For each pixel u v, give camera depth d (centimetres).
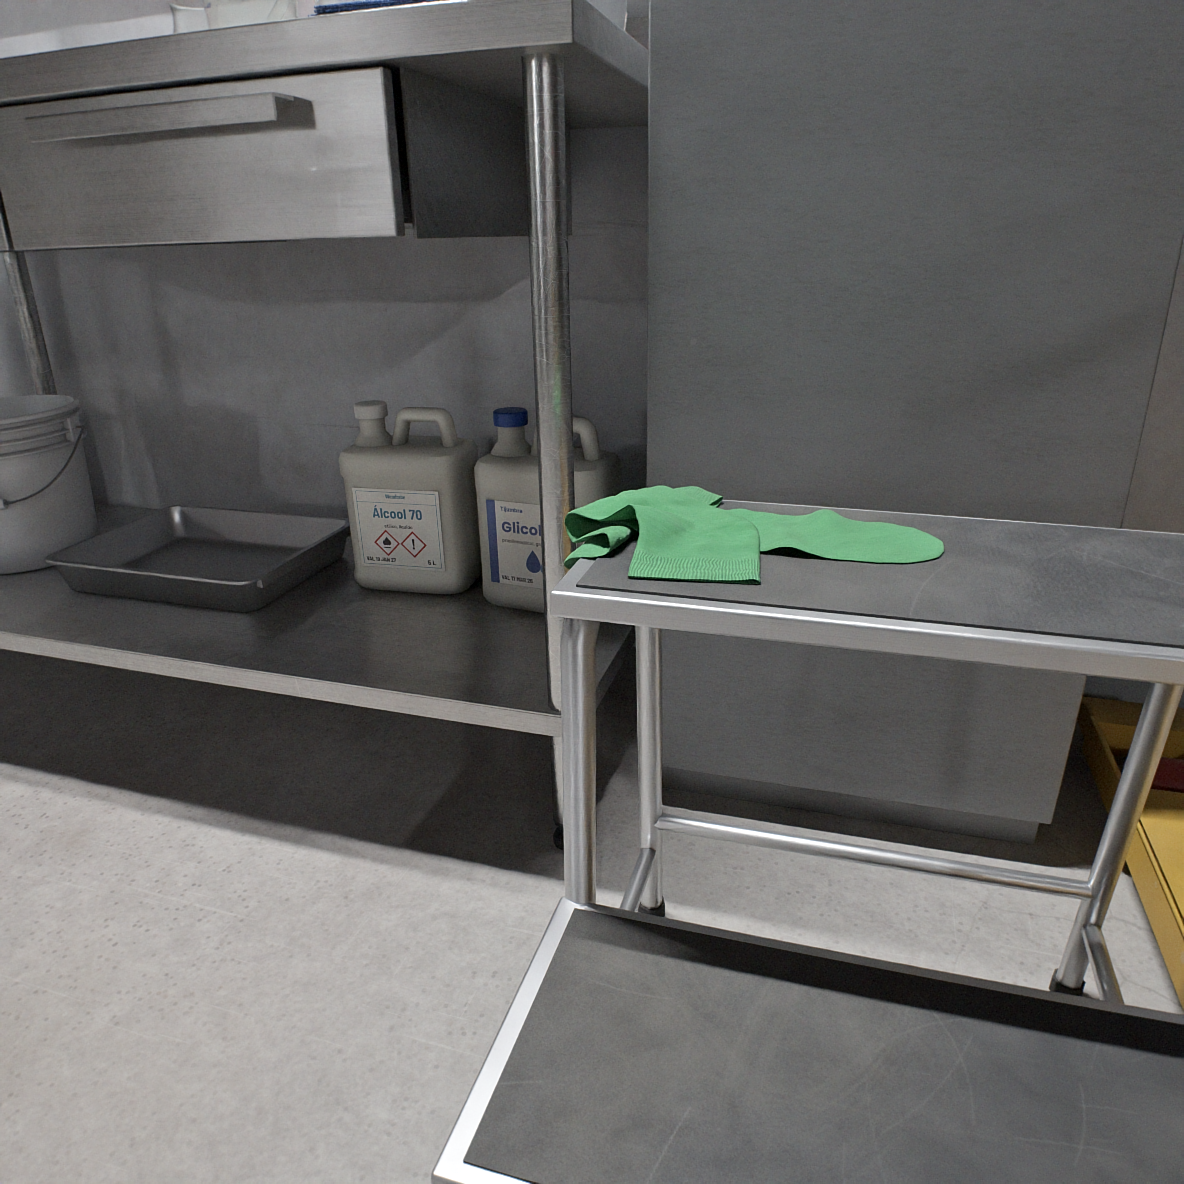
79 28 142.6
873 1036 51.9
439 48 71.6
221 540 153.9
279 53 75.6
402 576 129.4
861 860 82.7
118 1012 83.3
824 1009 53.9
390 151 77.5
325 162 79.5
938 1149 45.1
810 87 77.8
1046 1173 43.7
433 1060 78.5
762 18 76.7
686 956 58.2
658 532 60.8
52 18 143.3
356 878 101.4
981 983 55.6
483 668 108.1
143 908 96.8
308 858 104.7
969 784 99.6
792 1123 46.8
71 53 81.2
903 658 96.1
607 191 128.7
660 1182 43.9
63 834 109.0
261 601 125.5
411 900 97.9
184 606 127.6
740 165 82.0
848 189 80.1
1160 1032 51.4
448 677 106.0
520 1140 46.2
